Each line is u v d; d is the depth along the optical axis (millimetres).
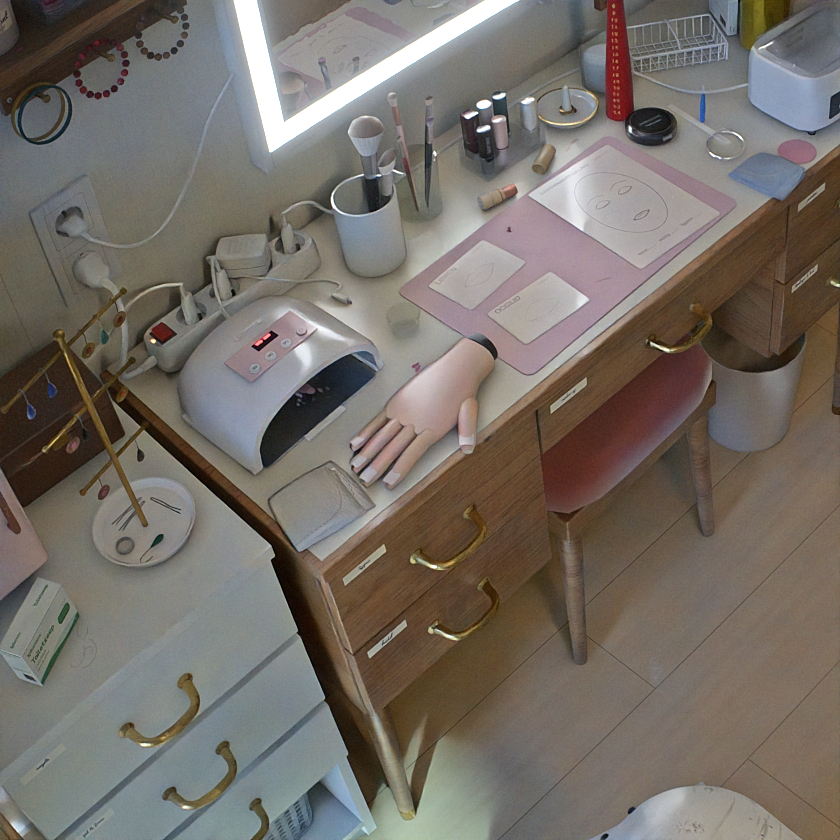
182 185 1642
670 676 2259
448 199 1848
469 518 1650
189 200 1665
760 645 2287
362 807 1986
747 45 2029
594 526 2449
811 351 2682
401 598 1646
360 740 2207
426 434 1566
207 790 1617
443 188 1863
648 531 2438
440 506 1603
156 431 1634
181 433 1615
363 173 1880
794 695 2226
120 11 1257
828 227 1987
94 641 1392
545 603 2355
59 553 1463
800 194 1857
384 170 1649
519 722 2218
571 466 1946
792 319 2061
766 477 2499
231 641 1500
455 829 2106
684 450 2545
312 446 1593
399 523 1557
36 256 1523
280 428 1607
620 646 2298
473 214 1827
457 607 1760
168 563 1450
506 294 1728
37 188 1471
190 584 1433
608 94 1907
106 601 1423
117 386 1669
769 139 1902
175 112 1569
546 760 2174
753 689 2237
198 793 1605
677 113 1943
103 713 1389
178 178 1631
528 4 1881
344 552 1502
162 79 1526
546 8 1973
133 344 1721
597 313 1701
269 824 1873
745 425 2467
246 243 1698
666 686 2248
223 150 1662
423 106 1896
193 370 1585
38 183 1468
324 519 1514
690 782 2140
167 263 1693
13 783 1328
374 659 1673
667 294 1730
